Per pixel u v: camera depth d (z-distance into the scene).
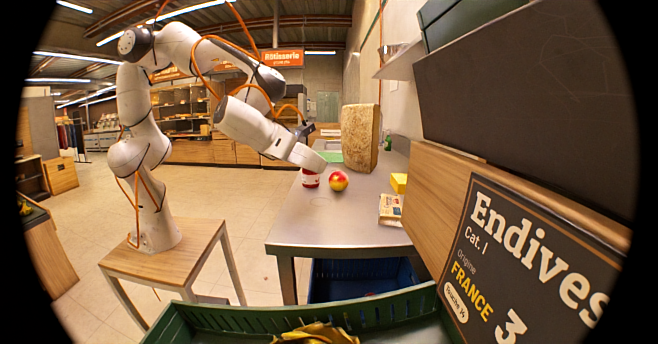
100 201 1.900
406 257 0.919
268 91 0.444
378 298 0.286
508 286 0.067
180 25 0.396
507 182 0.086
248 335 0.323
